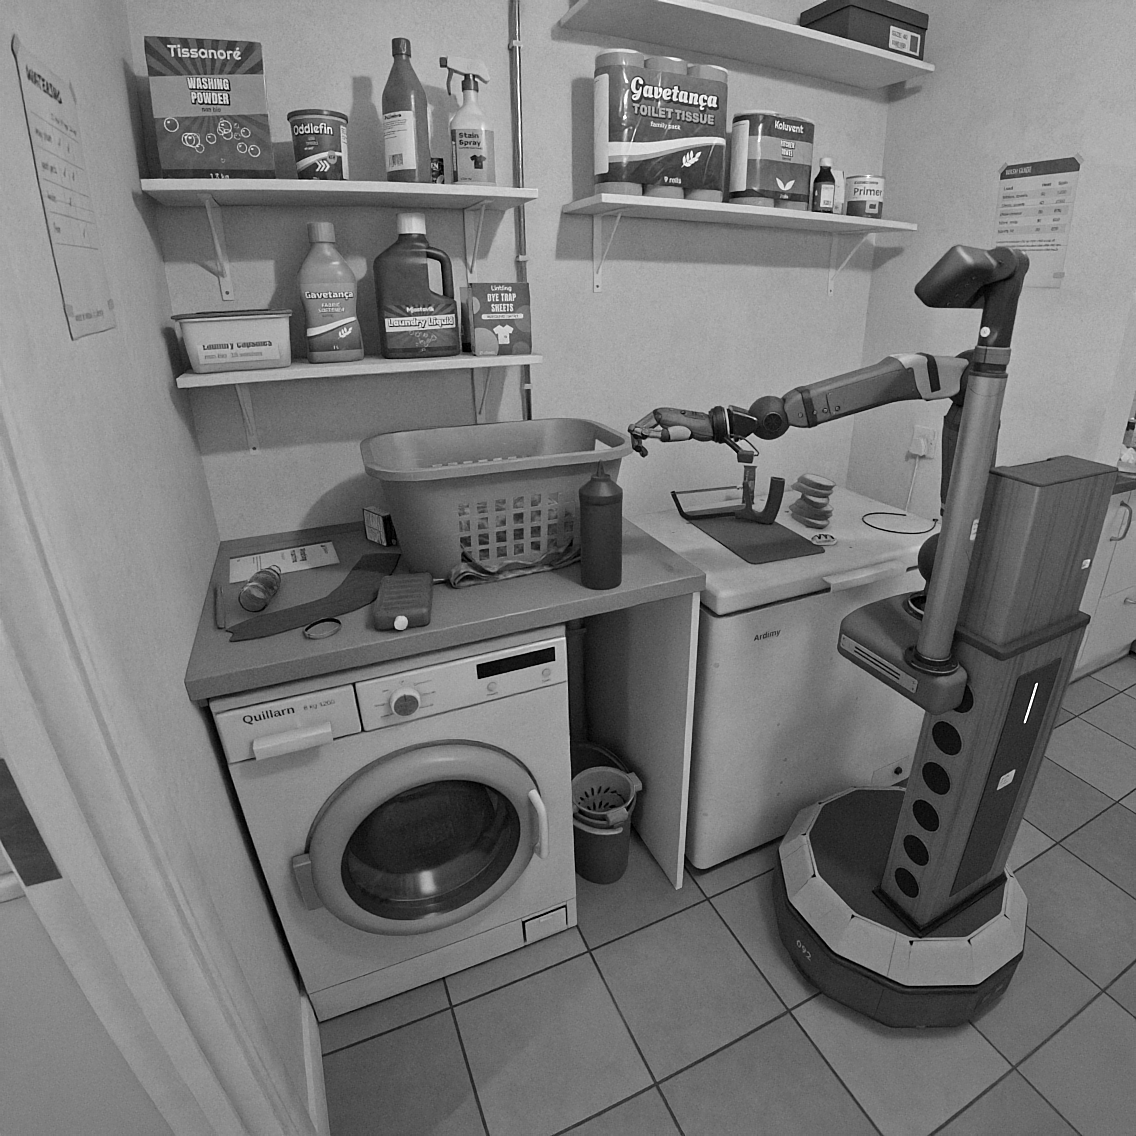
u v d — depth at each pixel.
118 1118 0.797
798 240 1.827
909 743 1.878
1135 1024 1.246
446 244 1.422
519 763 1.270
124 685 0.610
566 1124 1.116
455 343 1.352
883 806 1.554
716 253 1.727
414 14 1.234
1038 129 1.441
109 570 0.675
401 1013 1.305
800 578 1.417
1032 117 1.448
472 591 1.193
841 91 1.724
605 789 1.675
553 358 1.626
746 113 1.468
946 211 1.710
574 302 1.600
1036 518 0.925
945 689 1.022
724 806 1.578
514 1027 1.288
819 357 2.004
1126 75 1.247
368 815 1.107
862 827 1.491
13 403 0.472
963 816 1.123
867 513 1.806
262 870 1.170
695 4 1.258
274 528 1.460
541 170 1.456
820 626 1.507
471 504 1.161
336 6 1.170
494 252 1.474
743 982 1.387
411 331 1.297
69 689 0.540
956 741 1.086
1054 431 1.552
